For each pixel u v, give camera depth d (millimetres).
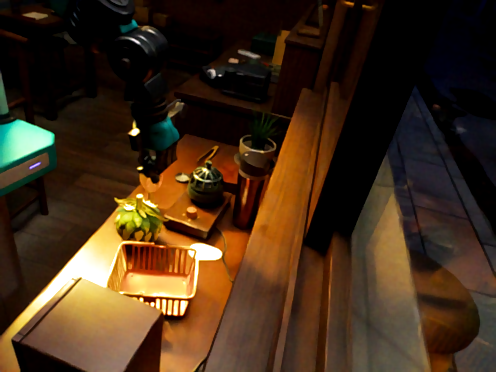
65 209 2108
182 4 4284
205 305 803
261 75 1662
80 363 458
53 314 506
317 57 1491
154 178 706
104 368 457
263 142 1297
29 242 1867
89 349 474
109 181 2390
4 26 2628
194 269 795
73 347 473
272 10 4093
